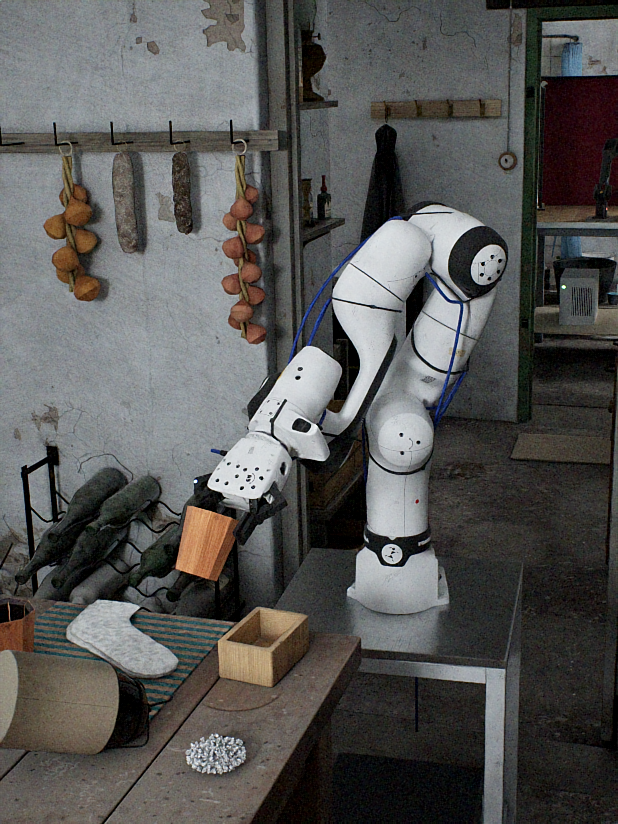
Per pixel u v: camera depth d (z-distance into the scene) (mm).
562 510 4686
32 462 3102
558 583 4012
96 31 2739
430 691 3327
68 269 2783
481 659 1937
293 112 2744
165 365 2913
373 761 2406
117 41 2730
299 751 1499
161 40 2697
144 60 2722
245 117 2686
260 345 2822
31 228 2923
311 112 4020
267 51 2699
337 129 5784
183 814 1349
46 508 3127
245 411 2878
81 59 2768
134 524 3058
